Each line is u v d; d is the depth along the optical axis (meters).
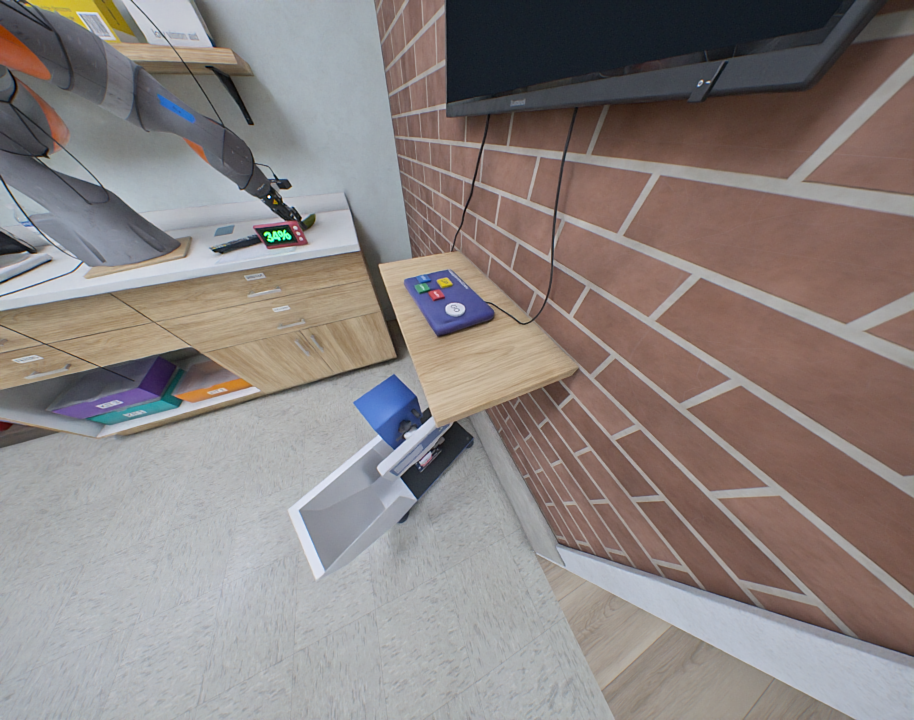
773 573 0.206
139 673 0.650
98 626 0.713
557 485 0.565
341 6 0.720
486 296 0.523
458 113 0.408
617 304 0.278
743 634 0.233
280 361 1.126
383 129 0.991
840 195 0.126
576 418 0.419
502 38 0.267
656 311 0.239
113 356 0.800
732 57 0.124
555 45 0.213
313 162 0.986
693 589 0.283
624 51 0.168
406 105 0.752
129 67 0.431
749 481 0.205
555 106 0.234
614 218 0.250
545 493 0.648
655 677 0.648
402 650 0.690
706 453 0.232
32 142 0.508
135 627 0.713
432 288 0.493
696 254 0.194
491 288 0.549
